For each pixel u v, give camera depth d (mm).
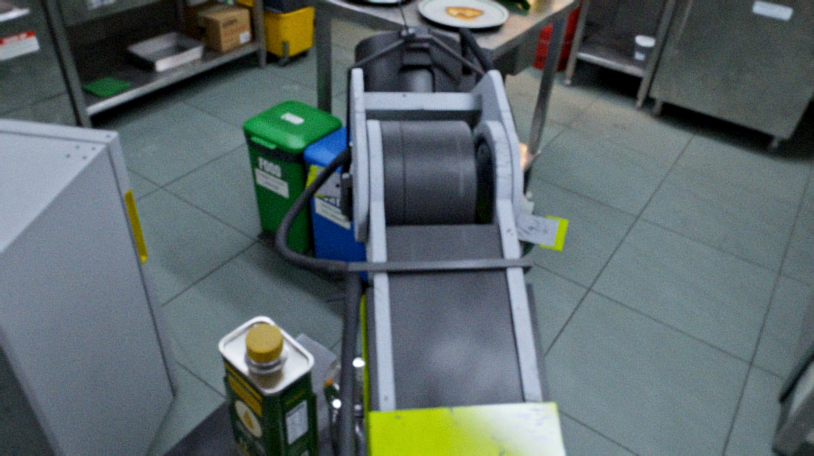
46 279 1117
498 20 1910
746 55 2944
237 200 2570
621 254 2445
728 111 3110
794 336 2148
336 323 2062
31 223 1058
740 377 1986
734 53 2970
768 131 3047
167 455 718
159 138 2918
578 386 1918
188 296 2119
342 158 342
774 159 3125
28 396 1130
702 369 2003
